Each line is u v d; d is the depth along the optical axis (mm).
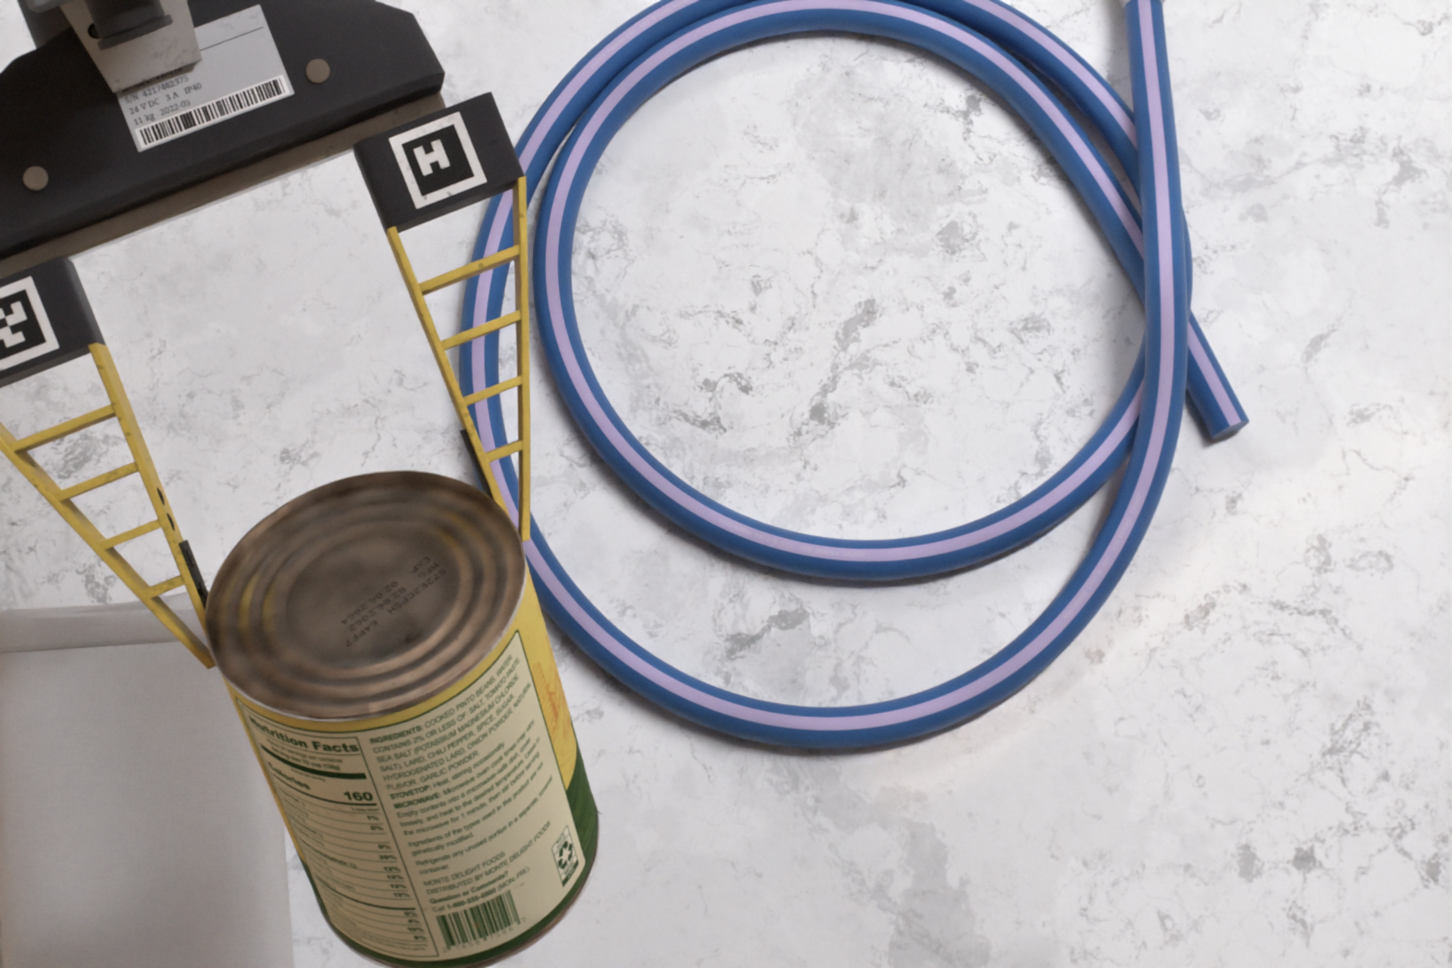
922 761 892
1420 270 958
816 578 916
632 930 872
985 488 928
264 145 566
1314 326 950
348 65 568
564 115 965
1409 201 968
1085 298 954
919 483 929
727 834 883
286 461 931
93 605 862
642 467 914
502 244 946
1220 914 874
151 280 957
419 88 572
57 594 914
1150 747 894
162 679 833
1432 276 957
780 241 962
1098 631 909
